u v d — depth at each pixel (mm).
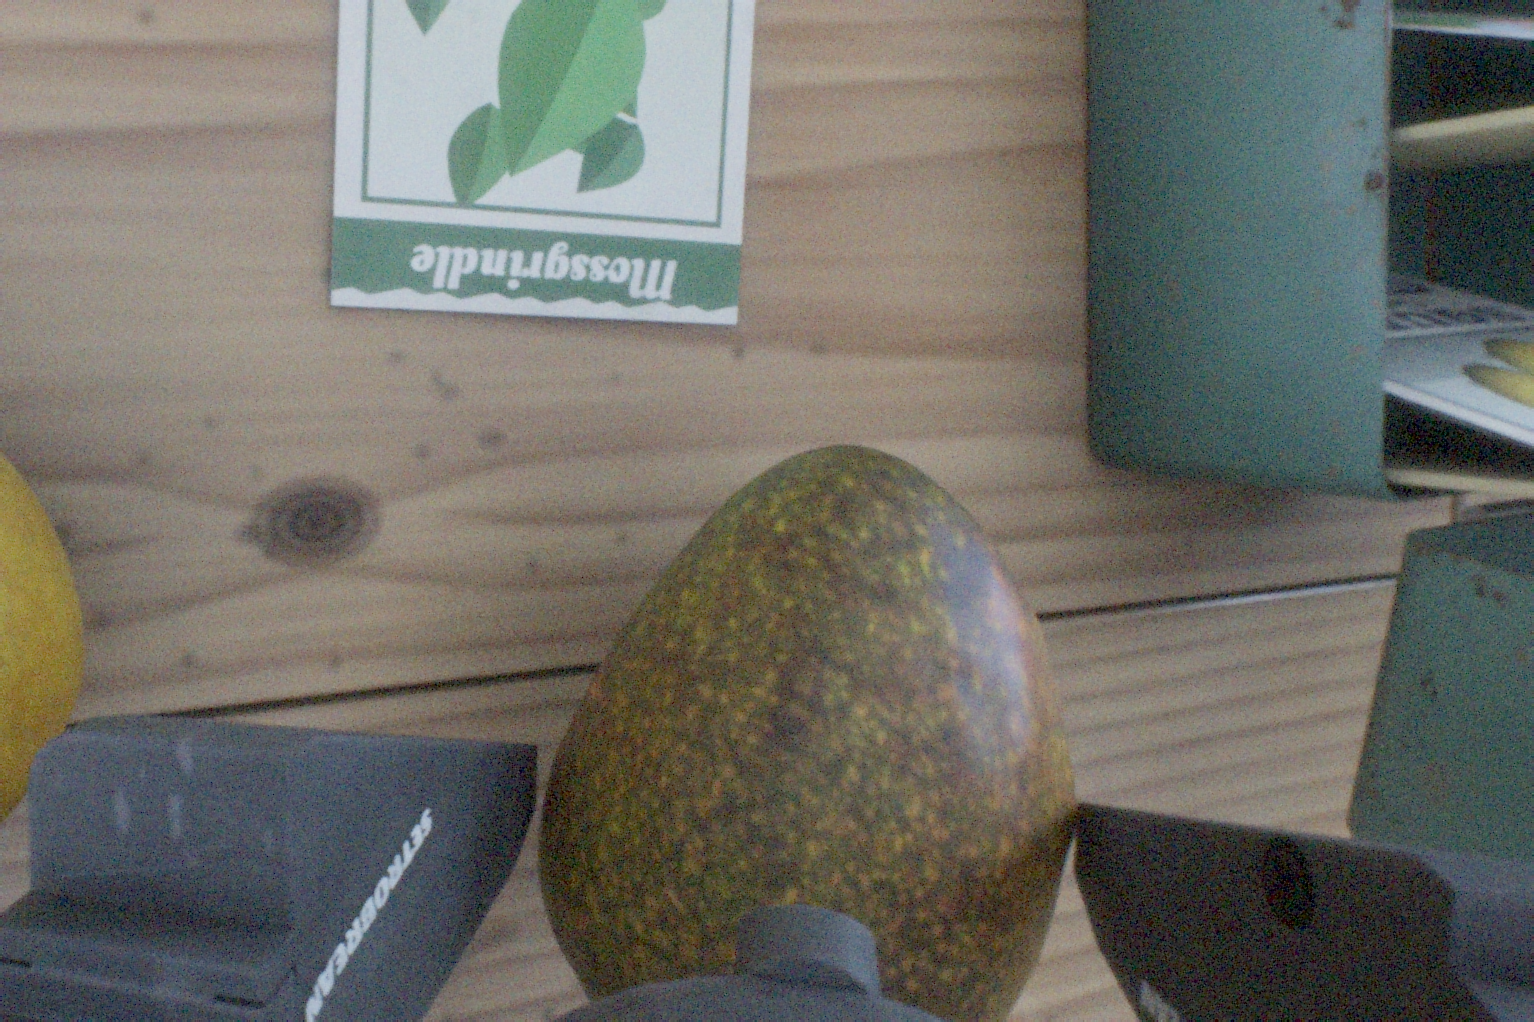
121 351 218
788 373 256
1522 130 205
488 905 168
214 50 218
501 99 231
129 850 123
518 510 242
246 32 220
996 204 267
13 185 211
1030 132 268
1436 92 296
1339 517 303
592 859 166
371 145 226
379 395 232
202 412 223
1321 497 301
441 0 226
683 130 242
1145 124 256
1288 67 225
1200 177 245
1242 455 241
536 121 233
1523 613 194
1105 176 267
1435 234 300
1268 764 303
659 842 158
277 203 224
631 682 171
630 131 239
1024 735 157
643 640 175
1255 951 120
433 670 240
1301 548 300
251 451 226
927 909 150
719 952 153
